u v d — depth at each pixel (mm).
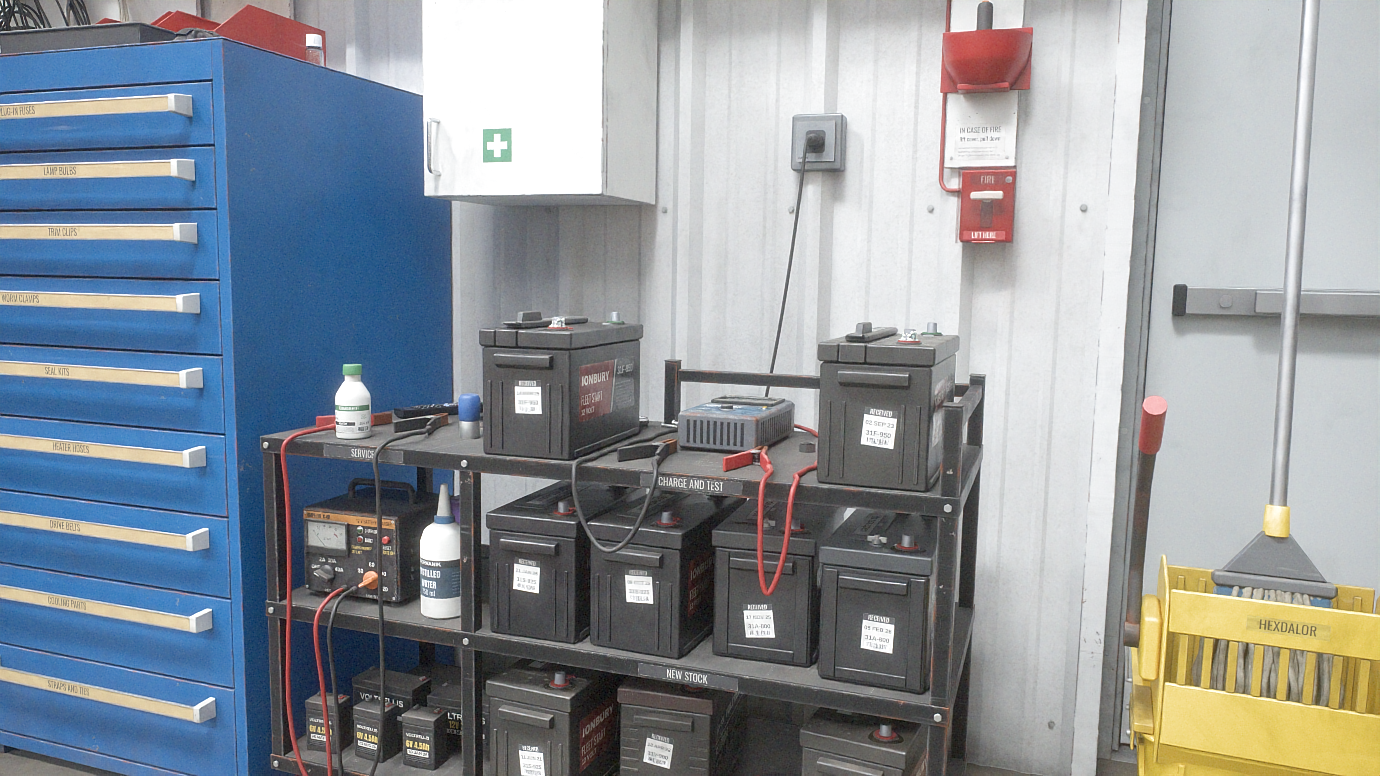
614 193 2107
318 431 1865
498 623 1738
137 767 2059
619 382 1848
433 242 2437
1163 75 2109
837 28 2166
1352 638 1344
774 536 1603
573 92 2050
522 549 1691
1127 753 2283
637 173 2216
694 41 2257
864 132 2170
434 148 2174
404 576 1869
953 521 1444
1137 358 2154
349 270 2153
